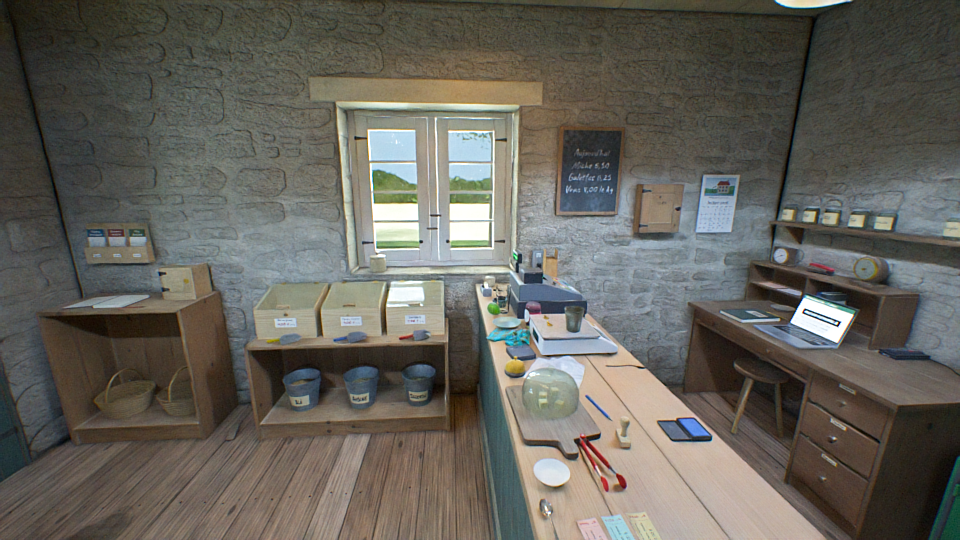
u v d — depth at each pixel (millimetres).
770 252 2966
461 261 2998
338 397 2727
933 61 1914
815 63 2533
